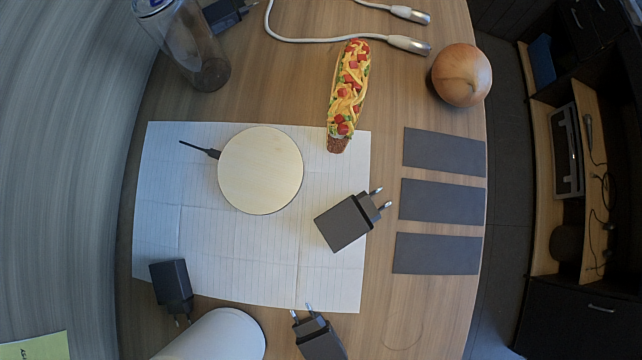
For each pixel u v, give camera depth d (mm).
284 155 290
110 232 273
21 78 115
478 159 301
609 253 665
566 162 1018
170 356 140
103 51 217
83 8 164
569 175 989
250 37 329
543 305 880
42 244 157
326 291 278
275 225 290
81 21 168
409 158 301
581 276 722
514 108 1273
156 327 268
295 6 337
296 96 314
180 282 255
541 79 1147
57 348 145
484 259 1142
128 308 270
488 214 1178
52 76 153
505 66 1319
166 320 270
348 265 283
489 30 1324
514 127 1254
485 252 1148
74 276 200
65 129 186
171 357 139
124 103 279
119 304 271
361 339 269
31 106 135
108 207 269
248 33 330
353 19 334
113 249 278
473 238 286
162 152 303
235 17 320
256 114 311
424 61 324
